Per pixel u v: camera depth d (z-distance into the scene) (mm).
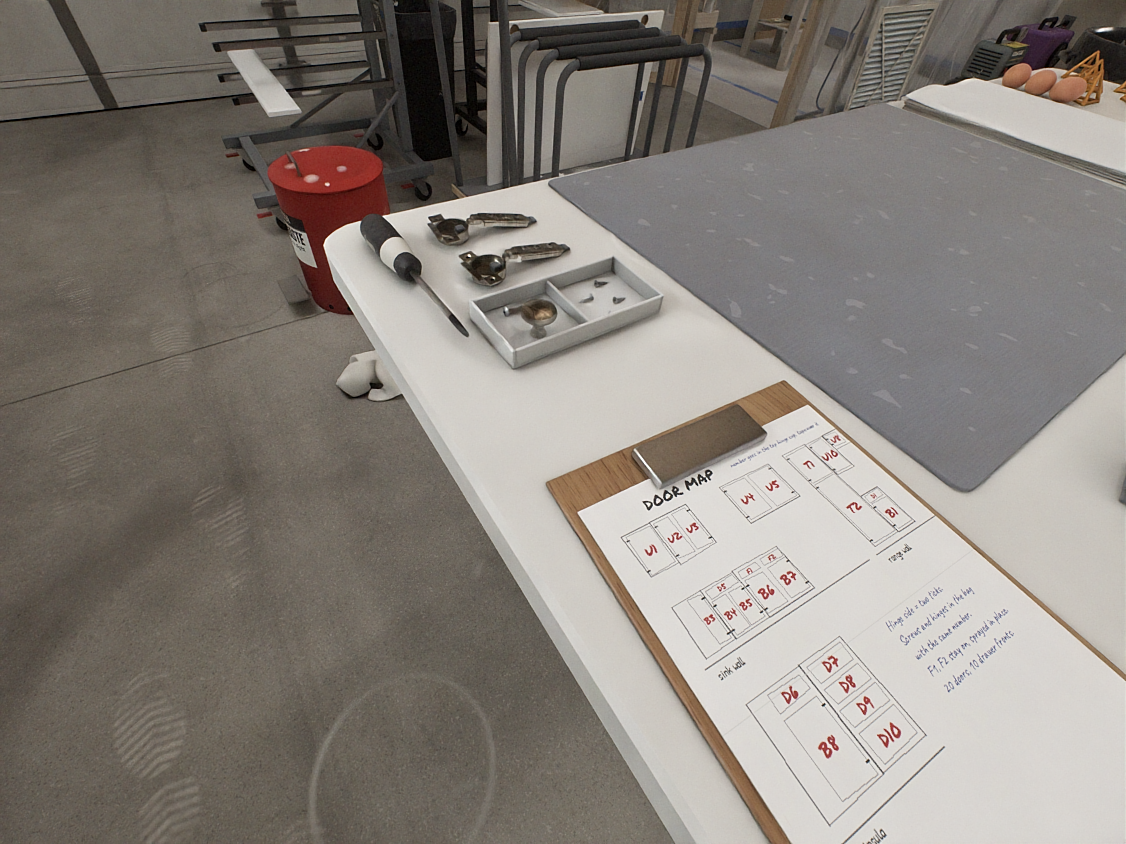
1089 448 400
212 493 1165
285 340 1523
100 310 1561
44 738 842
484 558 1101
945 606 300
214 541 1089
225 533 1102
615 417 391
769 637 281
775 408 403
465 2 2121
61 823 774
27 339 1458
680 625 283
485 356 428
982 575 315
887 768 244
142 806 793
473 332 448
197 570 1045
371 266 505
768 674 269
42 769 815
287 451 1255
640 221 593
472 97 2384
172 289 1651
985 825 231
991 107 906
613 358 436
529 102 1831
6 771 811
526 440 371
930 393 426
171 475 1190
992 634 290
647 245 558
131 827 776
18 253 1729
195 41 2584
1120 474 384
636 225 586
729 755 244
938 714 261
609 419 389
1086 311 524
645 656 276
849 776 240
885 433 392
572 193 630
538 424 381
